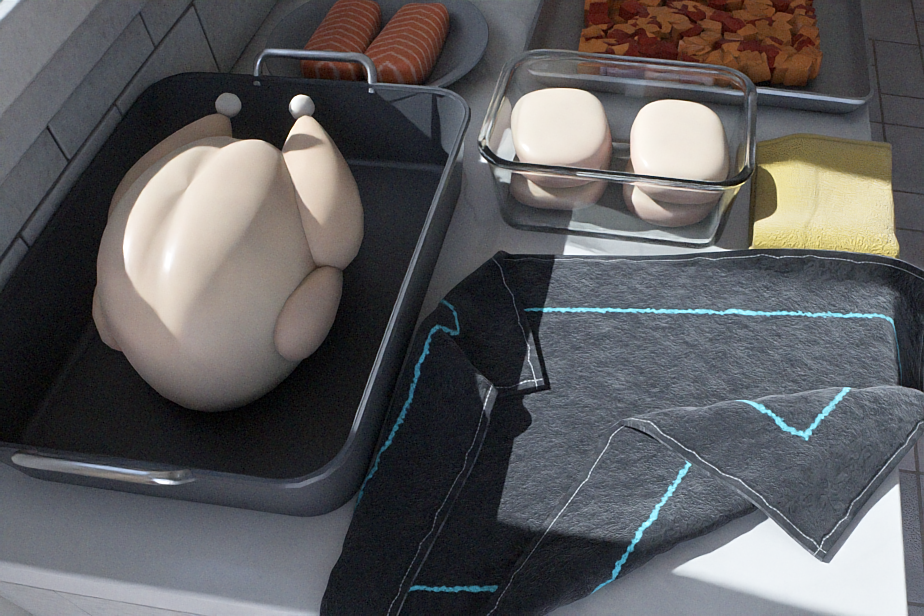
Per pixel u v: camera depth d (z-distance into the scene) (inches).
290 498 17.59
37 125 19.38
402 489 19.07
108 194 22.34
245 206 17.99
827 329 22.00
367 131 24.77
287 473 19.68
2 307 19.17
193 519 19.08
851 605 18.06
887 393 20.27
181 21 24.98
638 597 18.15
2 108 16.97
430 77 27.62
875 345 21.63
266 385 19.85
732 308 22.36
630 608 18.01
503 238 23.96
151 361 17.75
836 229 22.58
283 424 20.42
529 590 17.51
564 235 24.03
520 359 21.18
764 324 22.07
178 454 19.95
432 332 20.39
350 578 17.79
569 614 17.93
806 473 18.98
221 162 18.49
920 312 23.50
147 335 17.33
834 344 21.73
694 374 21.16
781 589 18.26
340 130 24.86
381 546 18.30
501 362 21.13
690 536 18.35
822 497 18.95
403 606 17.78
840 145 24.75
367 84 23.47
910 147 82.47
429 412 19.98
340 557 18.01
